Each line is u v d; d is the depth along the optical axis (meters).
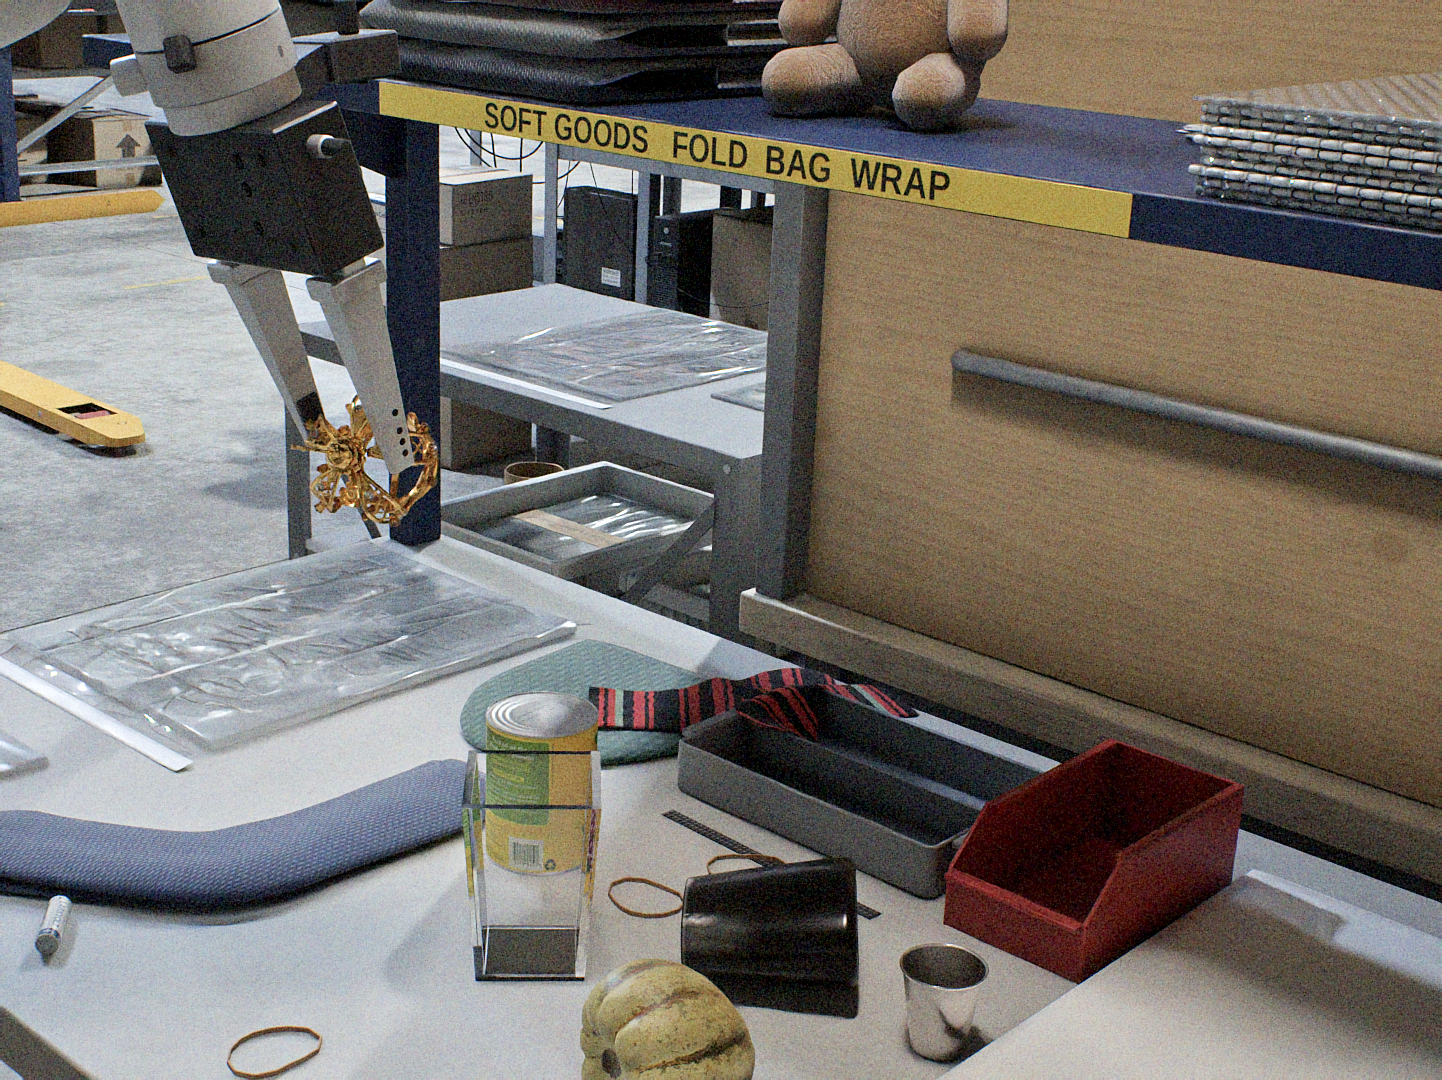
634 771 1.500
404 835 1.359
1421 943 1.272
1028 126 1.250
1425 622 1.466
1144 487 1.606
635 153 1.224
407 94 1.359
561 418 2.136
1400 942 1.272
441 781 1.425
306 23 1.508
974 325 1.687
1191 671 1.611
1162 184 1.019
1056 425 1.652
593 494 2.668
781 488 1.839
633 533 2.500
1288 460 1.514
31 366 6.302
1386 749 1.508
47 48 9.353
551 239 5.163
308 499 2.538
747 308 5.230
